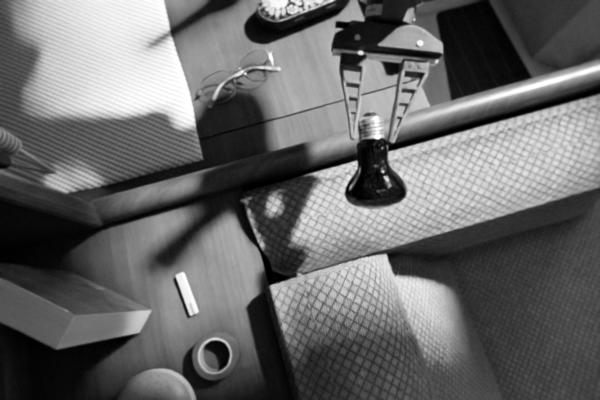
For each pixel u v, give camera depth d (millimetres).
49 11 672
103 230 544
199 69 647
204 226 544
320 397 453
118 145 614
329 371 455
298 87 638
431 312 693
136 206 529
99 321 387
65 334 336
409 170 555
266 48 656
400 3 384
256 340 508
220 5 676
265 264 551
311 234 541
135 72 644
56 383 498
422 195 555
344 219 543
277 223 537
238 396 493
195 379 498
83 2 676
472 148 565
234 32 663
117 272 530
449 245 752
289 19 636
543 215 748
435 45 410
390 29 412
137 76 642
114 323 423
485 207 573
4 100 633
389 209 551
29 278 388
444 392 636
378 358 460
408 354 487
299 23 655
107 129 620
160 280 527
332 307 466
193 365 502
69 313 339
